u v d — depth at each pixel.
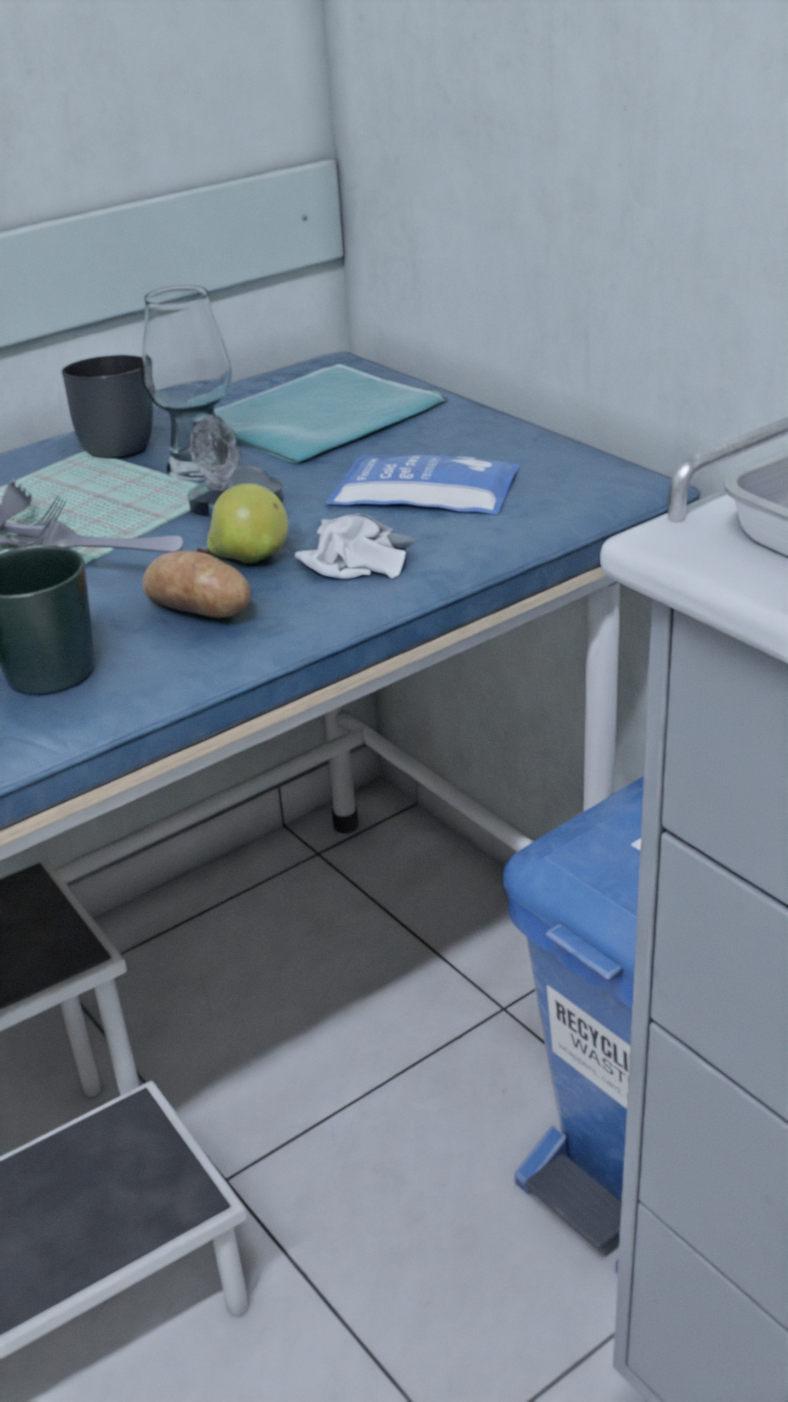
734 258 1.250
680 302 1.322
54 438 1.548
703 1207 0.977
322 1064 1.673
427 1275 1.419
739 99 1.180
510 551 1.246
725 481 0.753
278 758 2.025
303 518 1.327
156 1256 1.266
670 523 0.785
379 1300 1.398
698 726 0.793
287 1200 1.508
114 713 1.059
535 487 1.356
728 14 1.156
